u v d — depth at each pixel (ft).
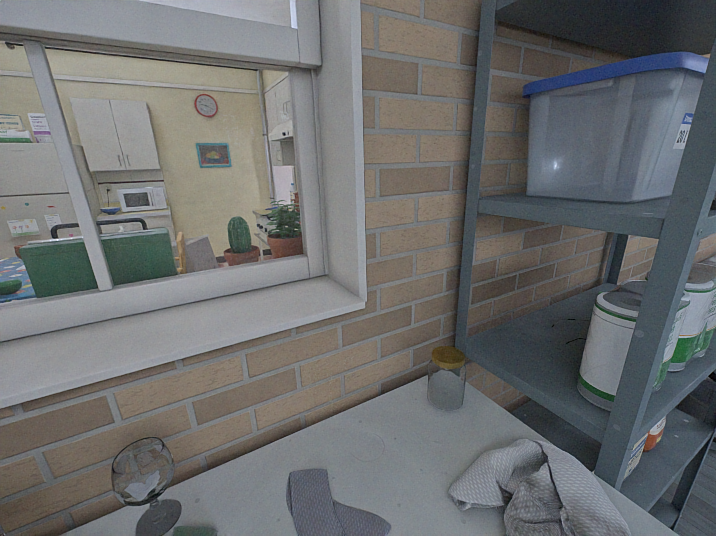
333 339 2.400
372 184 2.215
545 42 2.679
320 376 2.431
